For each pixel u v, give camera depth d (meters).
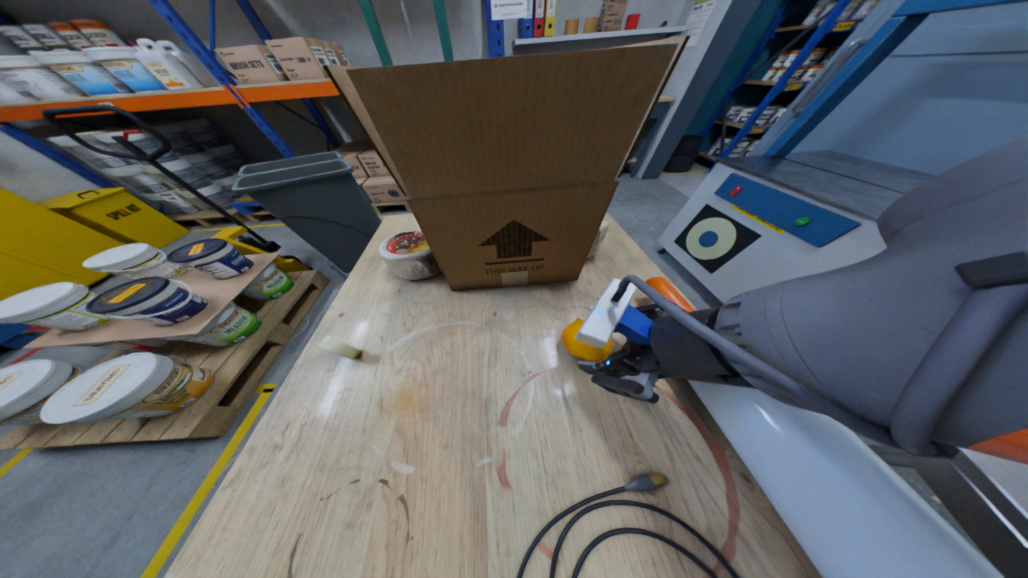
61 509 0.844
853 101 1.107
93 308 0.854
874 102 1.049
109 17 1.877
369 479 0.242
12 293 1.502
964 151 0.865
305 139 2.729
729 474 0.228
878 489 0.160
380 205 2.396
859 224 0.740
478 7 1.931
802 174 0.957
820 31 1.780
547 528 0.206
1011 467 0.214
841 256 0.792
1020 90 0.764
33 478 0.919
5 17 1.791
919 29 0.923
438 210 0.275
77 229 1.764
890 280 0.091
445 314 0.401
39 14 1.846
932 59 0.904
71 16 1.862
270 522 0.223
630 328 0.202
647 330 0.207
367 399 0.303
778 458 0.190
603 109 0.192
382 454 0.258
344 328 0.392
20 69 1.515
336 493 0.236
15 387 0.832
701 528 0.204
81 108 0.946
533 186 0.257
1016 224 0.071
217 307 1.068
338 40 2.052
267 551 0.209
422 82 0.166
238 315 1.151
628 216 2.161
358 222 1.346
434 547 0.205
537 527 0.210
